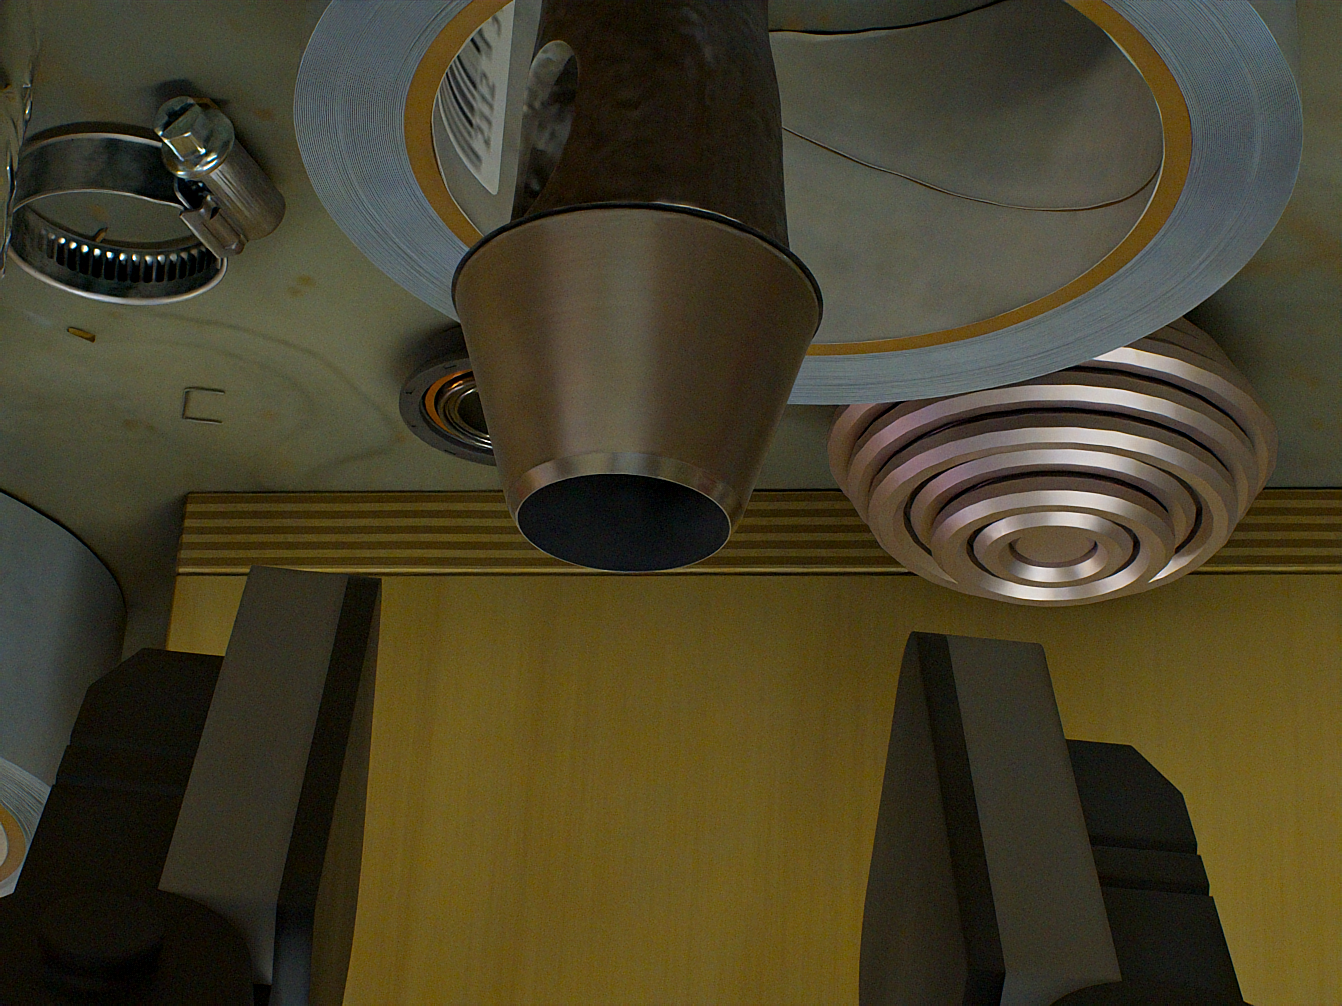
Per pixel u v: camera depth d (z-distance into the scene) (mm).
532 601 517
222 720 150
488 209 376
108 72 428
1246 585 505
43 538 539
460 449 499
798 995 482
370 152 360
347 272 470
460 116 372
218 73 427
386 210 370
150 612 575
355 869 170
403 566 522
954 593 510
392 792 504
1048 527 454
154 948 127
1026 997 137
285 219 458
